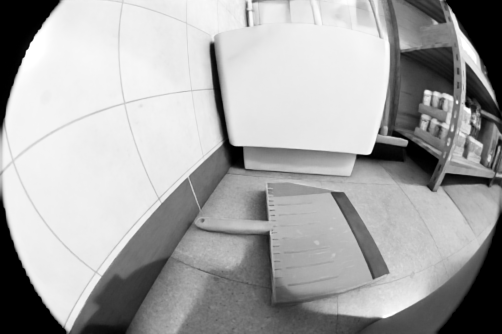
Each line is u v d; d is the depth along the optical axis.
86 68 0.060
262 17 0.464
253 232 0.214
